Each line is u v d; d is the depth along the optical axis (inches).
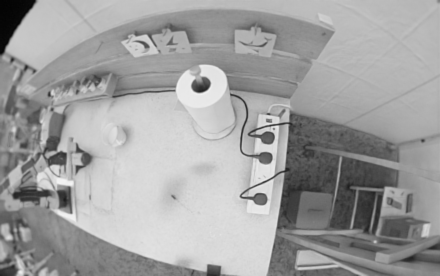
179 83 13.31
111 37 9.76
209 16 9.33
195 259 21.95
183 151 22.47
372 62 17.33
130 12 12.80
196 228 22.12
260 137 20.07
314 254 20.80
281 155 22.48
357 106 33.35
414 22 5.06
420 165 35.19
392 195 31.73
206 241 22.06
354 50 16.79
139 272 50.37
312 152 52.58
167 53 13.26
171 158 22.43
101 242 51.05
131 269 50.91
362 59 17.86
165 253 21.96
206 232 22.11
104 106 22.73
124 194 22.23
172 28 10.48
